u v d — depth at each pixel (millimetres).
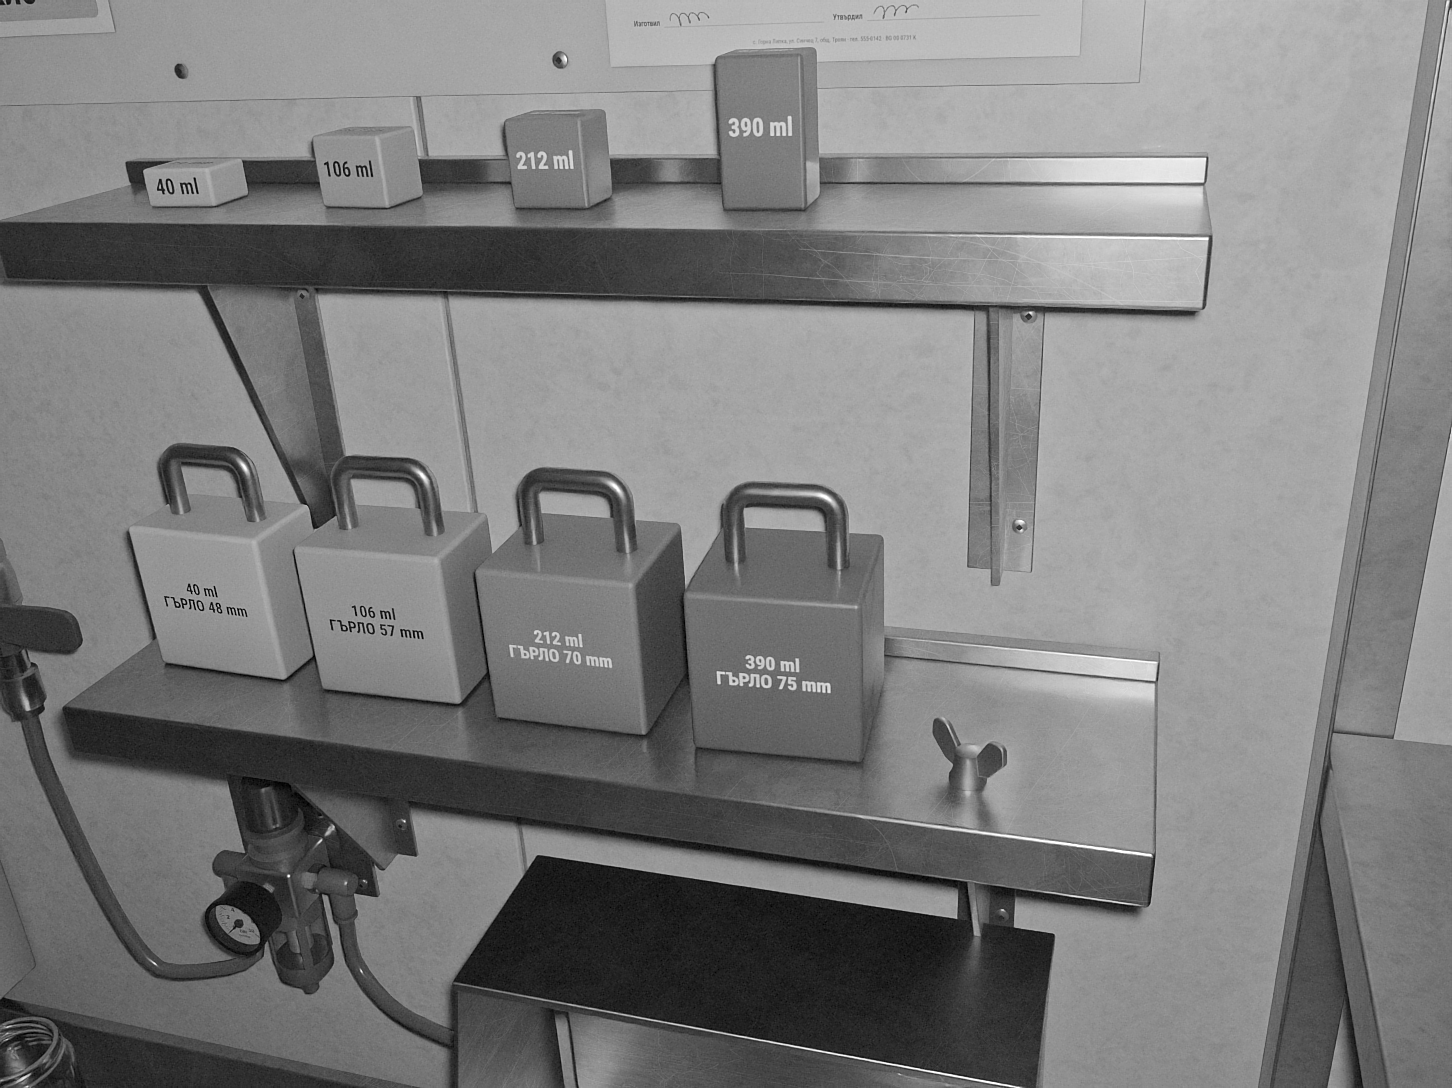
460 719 655
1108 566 650
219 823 911
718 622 589
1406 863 553
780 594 581
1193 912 718
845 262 512
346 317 715
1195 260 476
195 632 703
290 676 702
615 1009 671
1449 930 516
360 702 675
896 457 658
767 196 546
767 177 543
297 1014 973
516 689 642
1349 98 537
